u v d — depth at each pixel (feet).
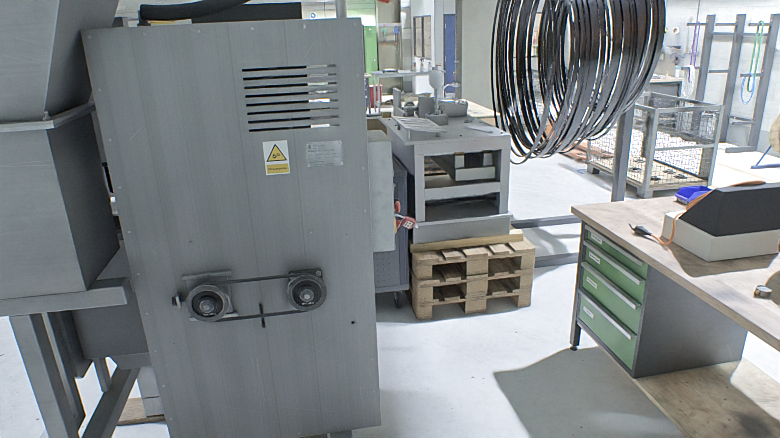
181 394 5.758
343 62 4.903
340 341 5.892
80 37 4.517
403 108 13.162
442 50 40.450
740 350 8.440
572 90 11.627
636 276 7.850
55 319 5.925
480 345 10.443
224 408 5.915
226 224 5.215
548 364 9.777
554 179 21.152
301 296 5.340
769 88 23.536
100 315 6.312
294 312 5.462
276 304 5.601
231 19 6.435
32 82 4.124
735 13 24.966
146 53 4.573
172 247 5.194
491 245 11.527
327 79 4.928
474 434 8.164
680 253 7.323
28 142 4.320
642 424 8.202
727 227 6.884
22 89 4.136
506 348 10.314
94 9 4.625
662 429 8.077
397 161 11.432
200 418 5.904
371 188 5.575
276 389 5.952
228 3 4.949
